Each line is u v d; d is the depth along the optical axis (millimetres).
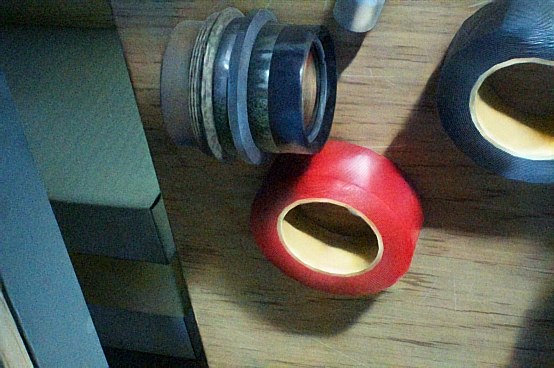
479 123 345
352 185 378
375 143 388
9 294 384
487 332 435
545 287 410
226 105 336
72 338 429
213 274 459
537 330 426
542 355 434
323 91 363
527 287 413
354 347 464
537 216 389
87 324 440
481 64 331
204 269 459
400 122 379
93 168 695
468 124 347
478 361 447
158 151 421
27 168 387
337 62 370
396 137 384
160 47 388
